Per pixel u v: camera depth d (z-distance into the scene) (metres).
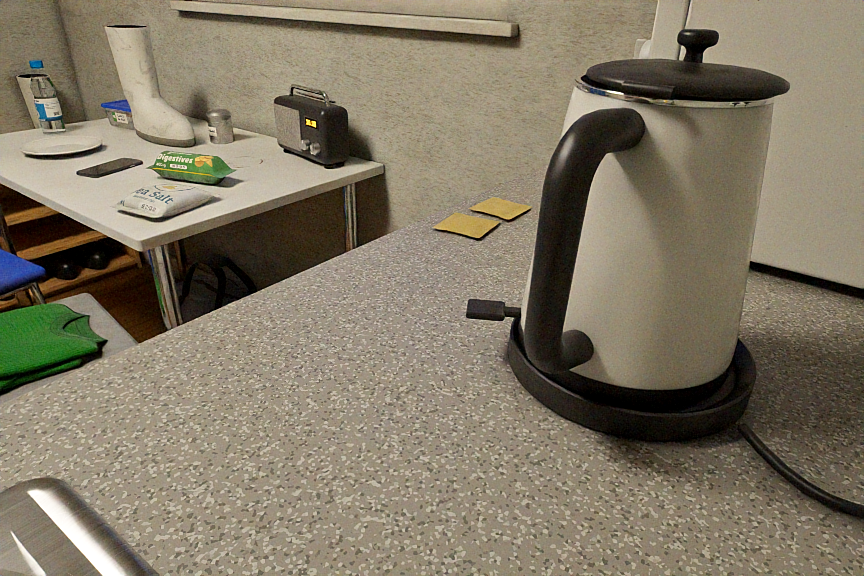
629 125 0.318
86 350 1.211
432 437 0.390
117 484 0.348
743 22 0.548
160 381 0.437
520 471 0.364
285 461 0.368
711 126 0.325
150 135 1.746
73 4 2.318
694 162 0.332
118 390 0.427
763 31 0.541
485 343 0.492
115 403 0.414
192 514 0.330
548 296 0.323
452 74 1.386
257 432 0.391
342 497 0.343
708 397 0.408
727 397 0.406
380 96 1.541
